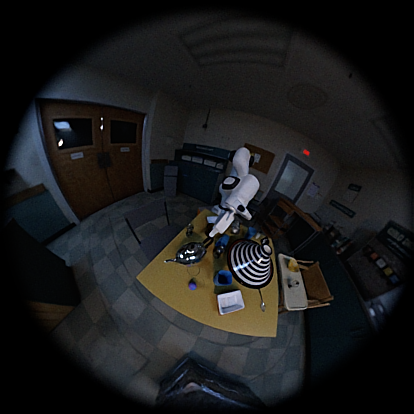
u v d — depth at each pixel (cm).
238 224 58.6
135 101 56.8
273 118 102.0
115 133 292.8
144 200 181.0
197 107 141.1
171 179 195.2
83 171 53.1
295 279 34.9
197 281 32.0
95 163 68.6
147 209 60.5
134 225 53.2
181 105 126.7
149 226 128.4
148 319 33.6
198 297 26.0
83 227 63.7
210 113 150.9
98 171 80.3
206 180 200.8
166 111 112.7
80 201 61.7
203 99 104.5
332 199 97.2
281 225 152.0
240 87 54.4
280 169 161.3
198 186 217.6
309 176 129.8
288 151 130.7
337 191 82.9
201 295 27.0
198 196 232.6
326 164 90.4
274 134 126.6
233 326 16.5
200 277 33.9
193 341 26.9
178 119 153.2
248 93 62.6
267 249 33.6
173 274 31.8
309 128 64.6
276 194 193.7
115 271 55.1
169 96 87.4
